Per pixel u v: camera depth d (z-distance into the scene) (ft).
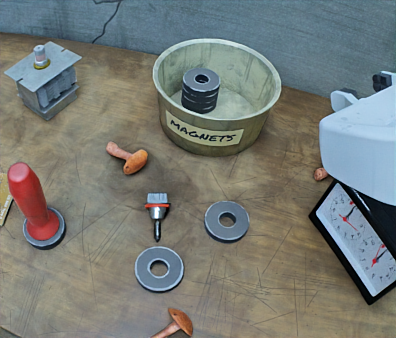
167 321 1.320
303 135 1.937
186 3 1.915
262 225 1.600
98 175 1.673
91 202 1.587
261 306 1.385
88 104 1.929
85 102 1.936
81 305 1.317
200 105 1.881
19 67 1.704
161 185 1.674
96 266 1.419
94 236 1.495
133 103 1.958
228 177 1.733
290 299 1.409
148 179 1.686
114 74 2.086
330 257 1.532
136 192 1.640
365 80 1.985
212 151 1.746
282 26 1.883
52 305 1.299
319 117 2.033
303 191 1.725
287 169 1.793
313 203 1.690
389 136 0.639
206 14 1.942
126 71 2.109
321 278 1.471
